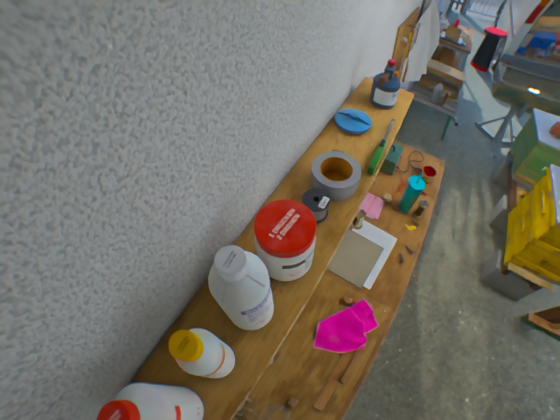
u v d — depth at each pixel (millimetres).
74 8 161
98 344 338
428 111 3309
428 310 1944
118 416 239
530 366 1629
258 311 426
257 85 442
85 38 177
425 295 2013
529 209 1642
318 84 661
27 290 215
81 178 236
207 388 454
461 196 2544
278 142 611
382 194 1477
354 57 811
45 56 159
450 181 2650
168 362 478
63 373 290
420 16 1713
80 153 224
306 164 754
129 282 364
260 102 475
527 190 2442
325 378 973
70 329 281
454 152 2892
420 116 3238
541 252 1463
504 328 1799
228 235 591
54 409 299
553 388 1557
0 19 138
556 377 1591
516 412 1483
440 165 1603
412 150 1669
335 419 892
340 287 1182
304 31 484
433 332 1845
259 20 361
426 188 1501
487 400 1526
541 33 3726
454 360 1707
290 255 478
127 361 421
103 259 303
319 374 982
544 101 2160
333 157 702
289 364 1007
